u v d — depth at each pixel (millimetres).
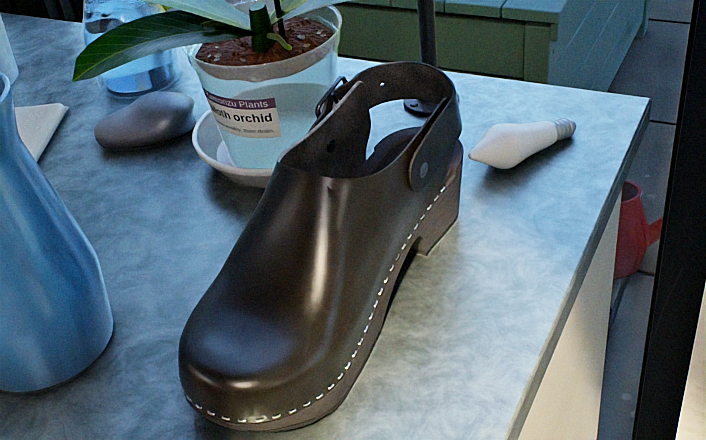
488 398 454
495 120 672
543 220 567
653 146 2150
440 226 554
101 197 646
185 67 805
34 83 812
